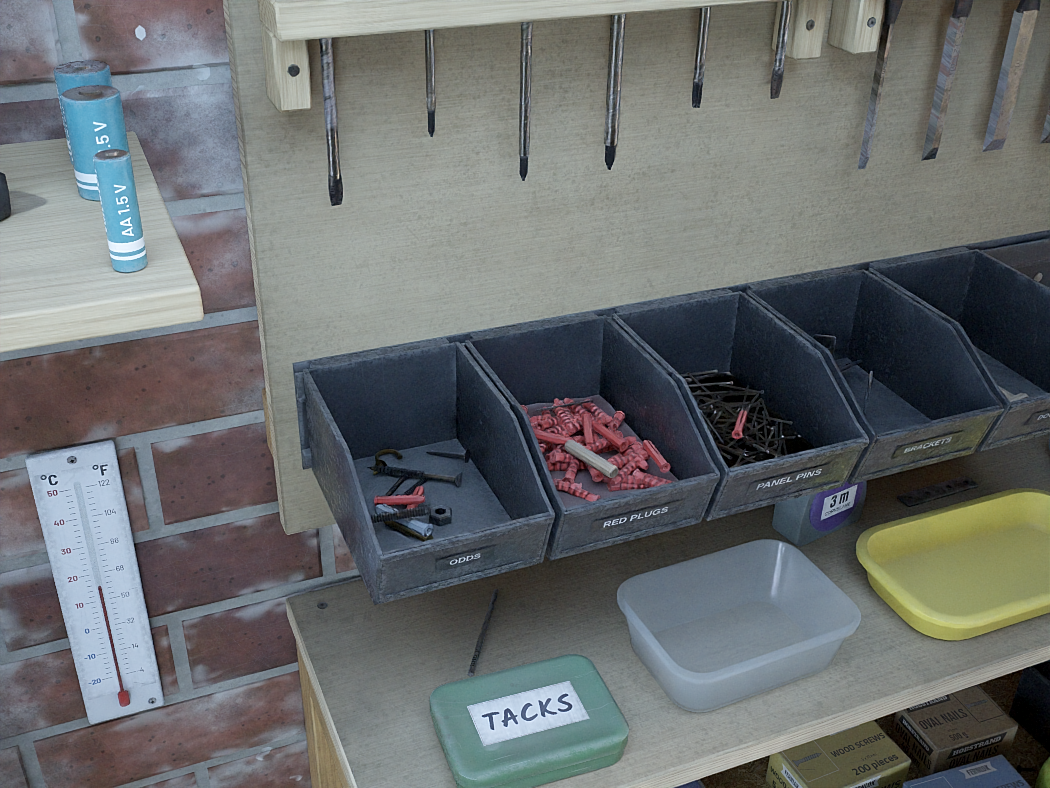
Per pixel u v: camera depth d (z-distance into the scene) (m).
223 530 0.796
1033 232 0.908
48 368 0.692
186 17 0.627
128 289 0.470
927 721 1.142
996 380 0.849
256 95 0.622
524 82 0.648
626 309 0.778
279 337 0.696
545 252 0.741
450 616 0.824
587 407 0.760
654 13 0.689
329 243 0.680
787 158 0.780
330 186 0.633
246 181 0.646
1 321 0.449
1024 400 0.743
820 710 0.753
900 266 0.851
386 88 0.648
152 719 0.851
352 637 0.803
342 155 0.657
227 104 0.657
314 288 0.690
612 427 0.746
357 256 0.691
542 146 0.703
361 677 0.771
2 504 0.721
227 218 0.690
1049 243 0.908
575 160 0.717
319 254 0.680
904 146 0.814
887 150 0.810
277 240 0.666
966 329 0.899
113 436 0.730
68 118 0.532
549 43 0.673
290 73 0.592
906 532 0.880
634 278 0.778
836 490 0.882
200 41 0.635
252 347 0.737
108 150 0.464
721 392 0.783
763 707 0.754
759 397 0.804
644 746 0.724
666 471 0.690
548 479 0.643
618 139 0.722
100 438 0.727
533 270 0.744
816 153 0.787
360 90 0.642
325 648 0.794
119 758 0.856
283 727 0.906
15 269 0.484
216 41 0.639
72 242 0.509
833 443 0.732
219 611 0.831
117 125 0.539
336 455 0.651
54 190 0.562
